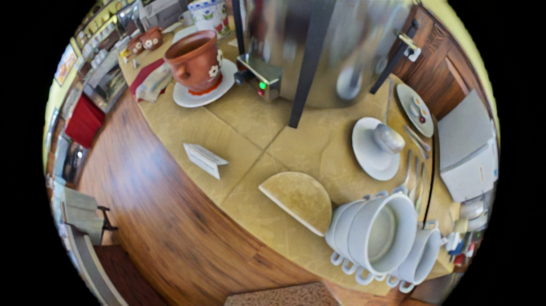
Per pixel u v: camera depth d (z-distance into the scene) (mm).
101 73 818
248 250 848
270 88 273
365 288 181
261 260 822
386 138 245
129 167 1019
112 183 929
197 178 281
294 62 219
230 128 325
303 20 142
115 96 1353
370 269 97
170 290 614
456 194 198
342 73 210
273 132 323
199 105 325
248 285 735
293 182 228
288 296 584
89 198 490
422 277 68
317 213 211
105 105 1203
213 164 245
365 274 199
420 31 197
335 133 326
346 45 157
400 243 123
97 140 1126
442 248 158
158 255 747
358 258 119
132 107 1316
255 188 278
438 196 252
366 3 83
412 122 359
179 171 1038
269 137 318
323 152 308
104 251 347
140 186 962
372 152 300
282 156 303
